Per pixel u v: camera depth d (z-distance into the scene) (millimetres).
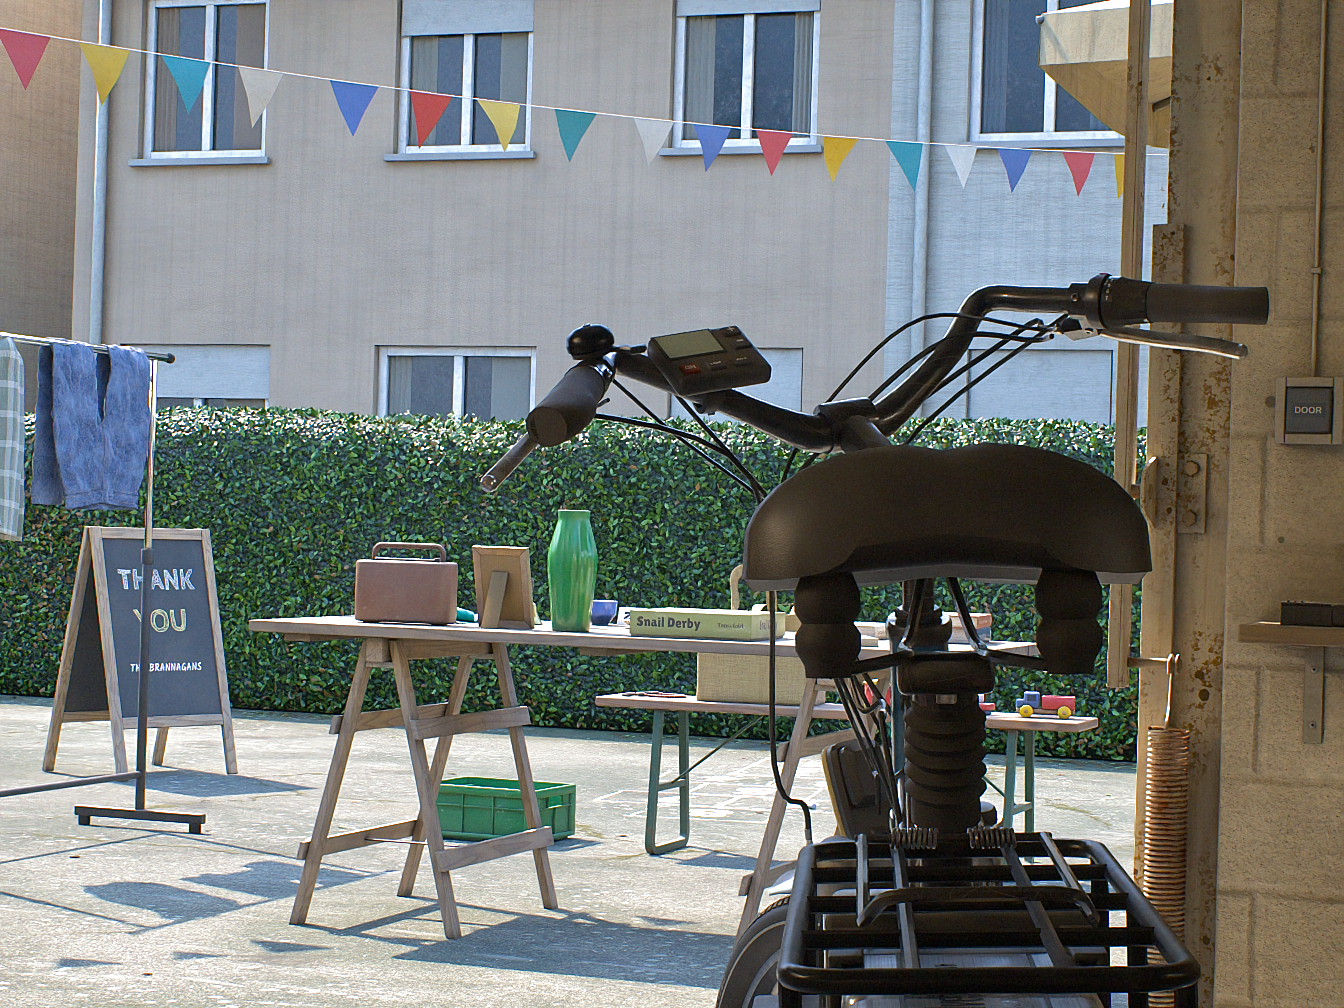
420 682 13493
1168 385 3079
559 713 13240
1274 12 3014
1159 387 3083
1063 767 11927
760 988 2514
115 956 6155
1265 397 3010
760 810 9738
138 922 6670
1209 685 3071
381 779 10450
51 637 14250
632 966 6237
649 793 8334
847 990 1017
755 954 2484
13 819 8759
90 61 8066
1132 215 3044
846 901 1233
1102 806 10259
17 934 6426
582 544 6543
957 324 2252
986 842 1406
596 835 8810
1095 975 1011
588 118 9009
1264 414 3010
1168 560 3076
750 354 2141
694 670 12971
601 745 12344
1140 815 3082
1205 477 3071
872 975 1017
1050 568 1393
